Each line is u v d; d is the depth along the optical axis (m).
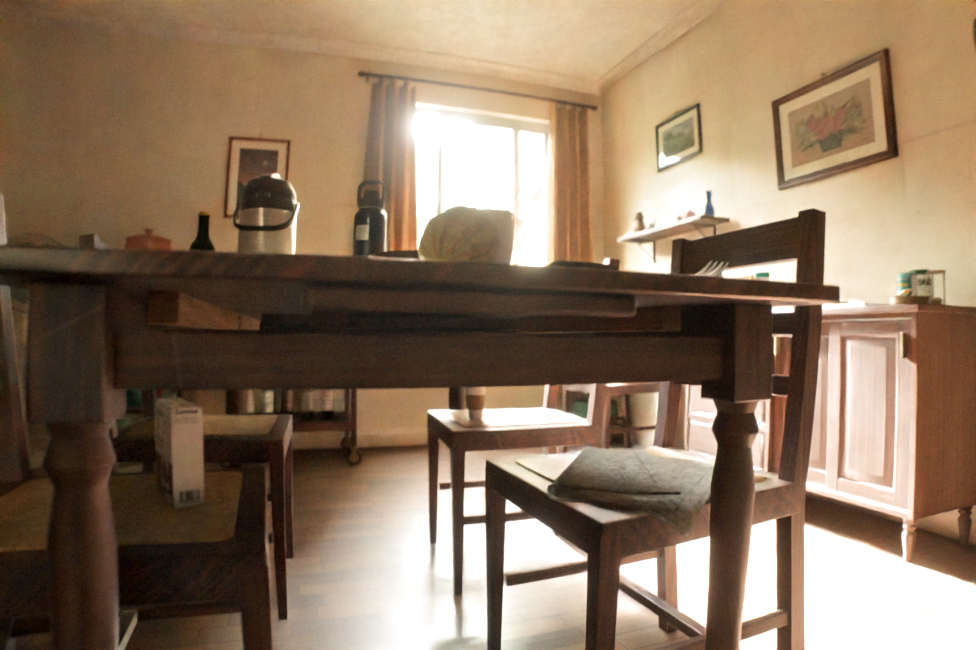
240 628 1.181
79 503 0.434
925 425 1.498
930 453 1.505
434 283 0.472
